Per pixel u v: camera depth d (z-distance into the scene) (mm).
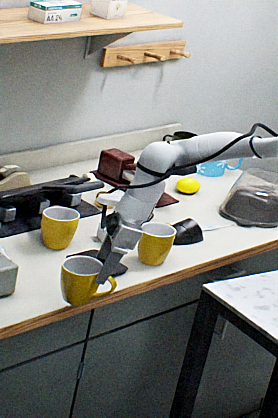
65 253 2609
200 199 3064
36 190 2717
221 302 2493
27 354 2442
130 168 3034
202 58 3423
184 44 3299
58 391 2596
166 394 2967
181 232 2745
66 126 3127
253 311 2452
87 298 2292
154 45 3203
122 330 2667
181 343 2896
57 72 2997
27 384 2495
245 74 3628
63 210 2648
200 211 2980
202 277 2814
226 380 3175
